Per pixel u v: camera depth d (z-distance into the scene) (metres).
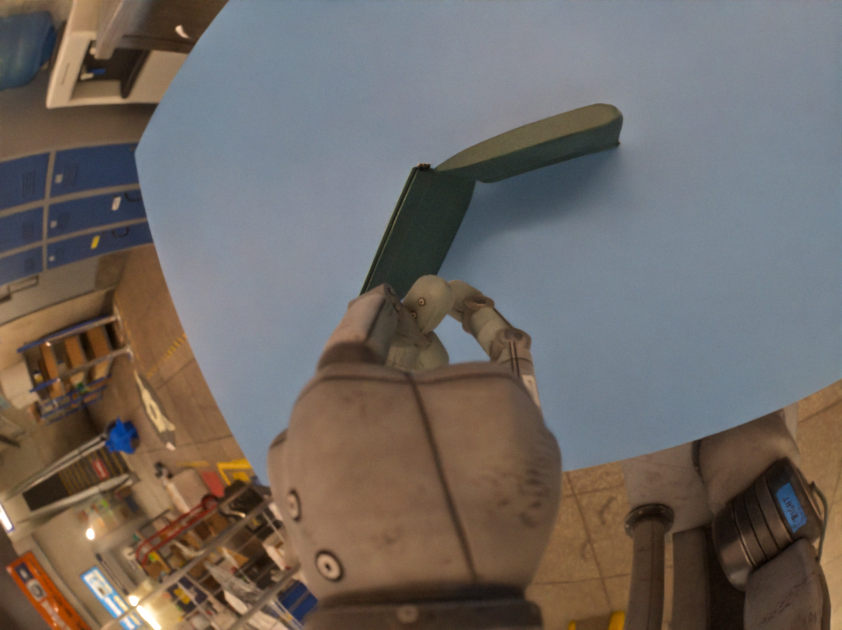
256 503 2.270
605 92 0.247
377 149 0.359
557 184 0.294
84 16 0.397
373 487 0.070
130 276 2.488
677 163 0.238
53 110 0.599
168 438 3.085
